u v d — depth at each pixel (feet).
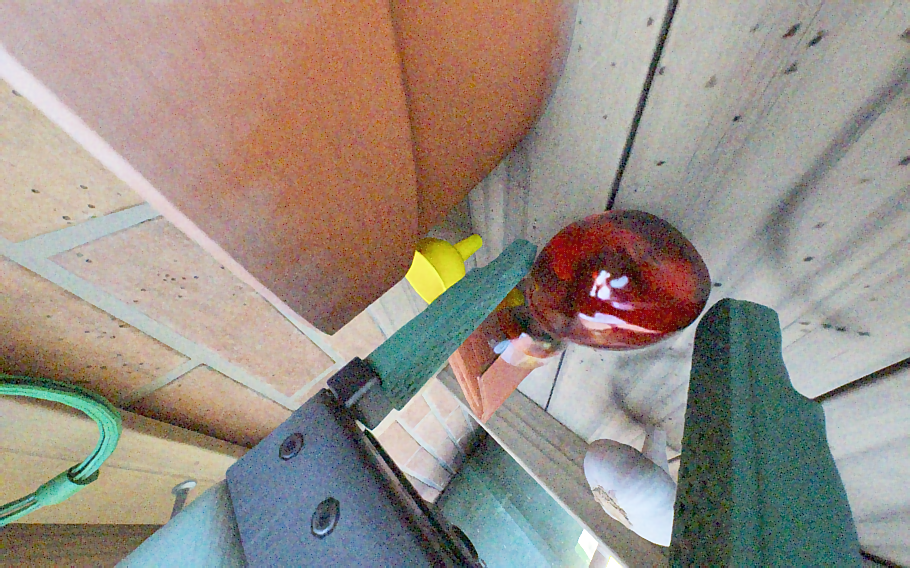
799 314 0.279
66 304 0.462
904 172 0.190
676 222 0.314
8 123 0.357
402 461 1.819
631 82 0.271
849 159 0.203
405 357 0.221
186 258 0.550
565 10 0.241
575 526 1.788
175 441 0.590
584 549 1.772
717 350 0.211
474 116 0.184
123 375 0.557
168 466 0.598
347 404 0.184
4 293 0.413
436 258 0.488
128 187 0.454
